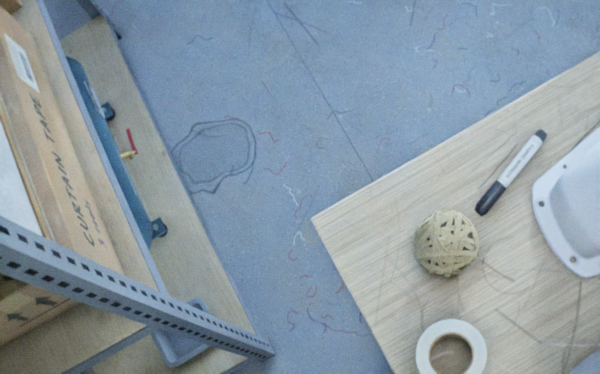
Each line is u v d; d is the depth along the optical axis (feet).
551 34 6.430
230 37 6.947
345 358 6.020
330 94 6.629
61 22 7.338
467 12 6.616
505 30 6.511
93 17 6.884
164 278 6.103
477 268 3.233
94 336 3.946
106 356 4.018
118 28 7.192
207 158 6.670
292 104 6.665
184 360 5.748
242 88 6.789
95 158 4.218
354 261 3.334
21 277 2.668
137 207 5.510
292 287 6.244
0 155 3.350
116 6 7.266
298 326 6.152
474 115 6.360
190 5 7.115
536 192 3.241
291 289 6.241
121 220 4.092
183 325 4.162
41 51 4.480
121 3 7.265
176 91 6.896
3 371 3.983
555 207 3.144
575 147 3.293
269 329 6.185
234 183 6.566
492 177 3.324
